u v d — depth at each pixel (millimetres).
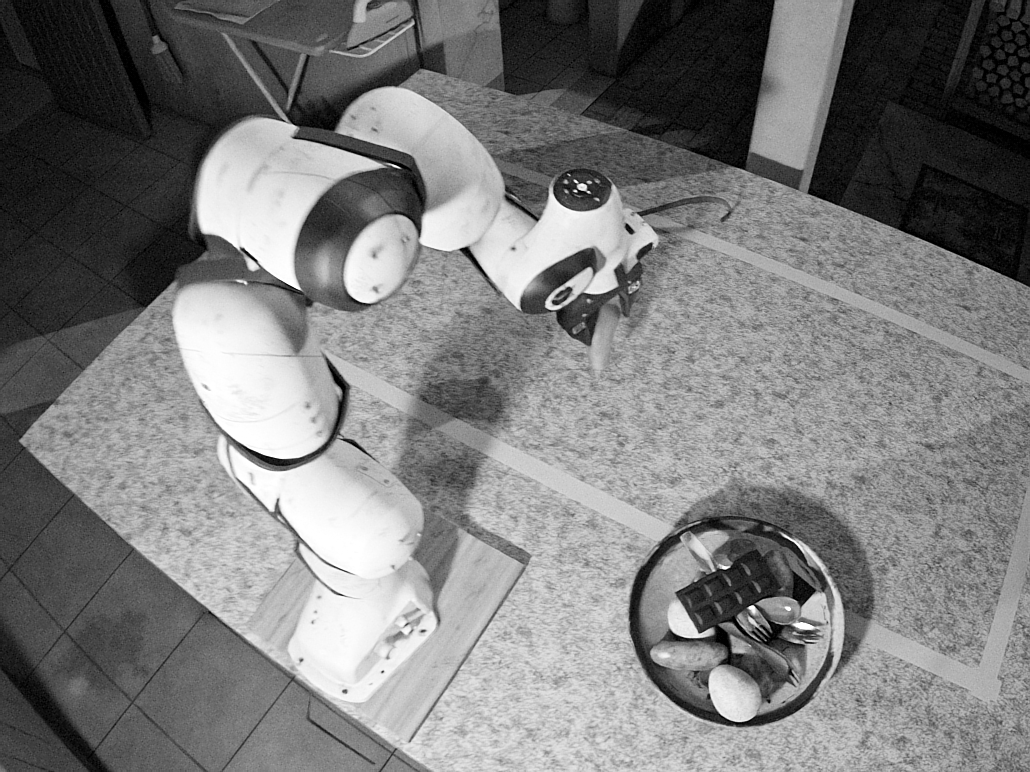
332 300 520
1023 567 1041
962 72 3193
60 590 1970
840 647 943
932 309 1355
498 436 1224
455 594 1050
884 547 1080
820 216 1511
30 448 1234
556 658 1009
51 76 3357
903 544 1081
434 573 1070
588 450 1203
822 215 1513
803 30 1416
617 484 1166
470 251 923
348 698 955
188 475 1196
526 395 1270
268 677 1834
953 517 1101
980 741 893
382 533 705
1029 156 3029
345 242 495
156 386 1308
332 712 1781
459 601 1044
